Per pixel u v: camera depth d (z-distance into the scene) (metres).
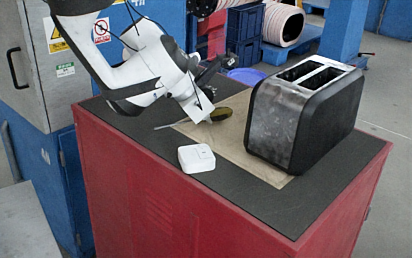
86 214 1.484
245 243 0.709
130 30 0.756
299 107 0.699
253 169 0.797
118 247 1.153
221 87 1.133
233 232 0.722
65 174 1.345
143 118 0.955
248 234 0.693
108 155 0.965
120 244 1.133
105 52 1.274
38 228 0.809
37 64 1.111
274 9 3.510
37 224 0.818
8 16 1.072
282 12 3.462
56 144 1.267
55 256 0.750
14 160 1.610
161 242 0.944
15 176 1.650
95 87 1.298
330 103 0.742
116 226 1.102
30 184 0.927
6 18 1.087
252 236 0.687
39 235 0.793
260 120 0.765
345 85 0.776
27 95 1.201
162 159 0.817
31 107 1.217
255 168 0.800
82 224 1.489
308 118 0.697
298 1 5.150
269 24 3.491
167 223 0.886
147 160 0.838
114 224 1.107
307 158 0.750
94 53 0.657
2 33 1.151
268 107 0.741
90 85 1.279
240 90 1.122
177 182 0.791
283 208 0.702
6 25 1.106
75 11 0.583
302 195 0.735
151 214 0.920
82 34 0.619
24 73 1.149
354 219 0.922
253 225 0.671
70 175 1.349
